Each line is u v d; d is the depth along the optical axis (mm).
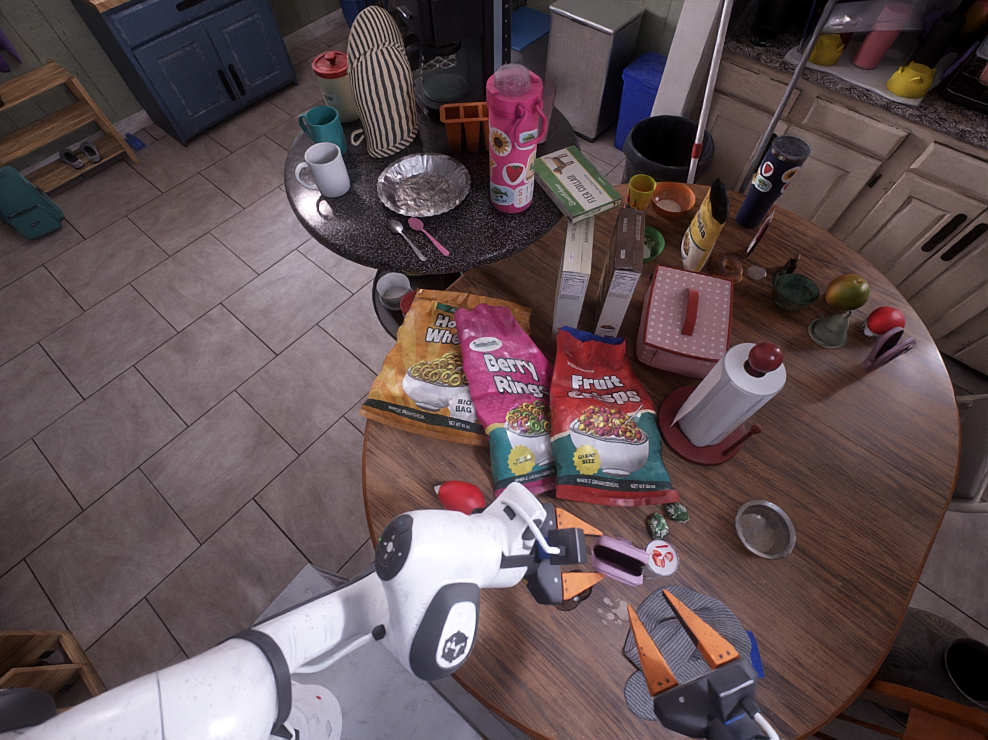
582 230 1129
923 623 1385
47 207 2522
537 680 937
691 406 1076
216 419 2041
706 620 980
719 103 1980
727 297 1252
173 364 2176
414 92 1317
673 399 1206
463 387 1148
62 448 1985
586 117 2795
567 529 604
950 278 1851
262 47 2893
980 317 1891
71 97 2687
